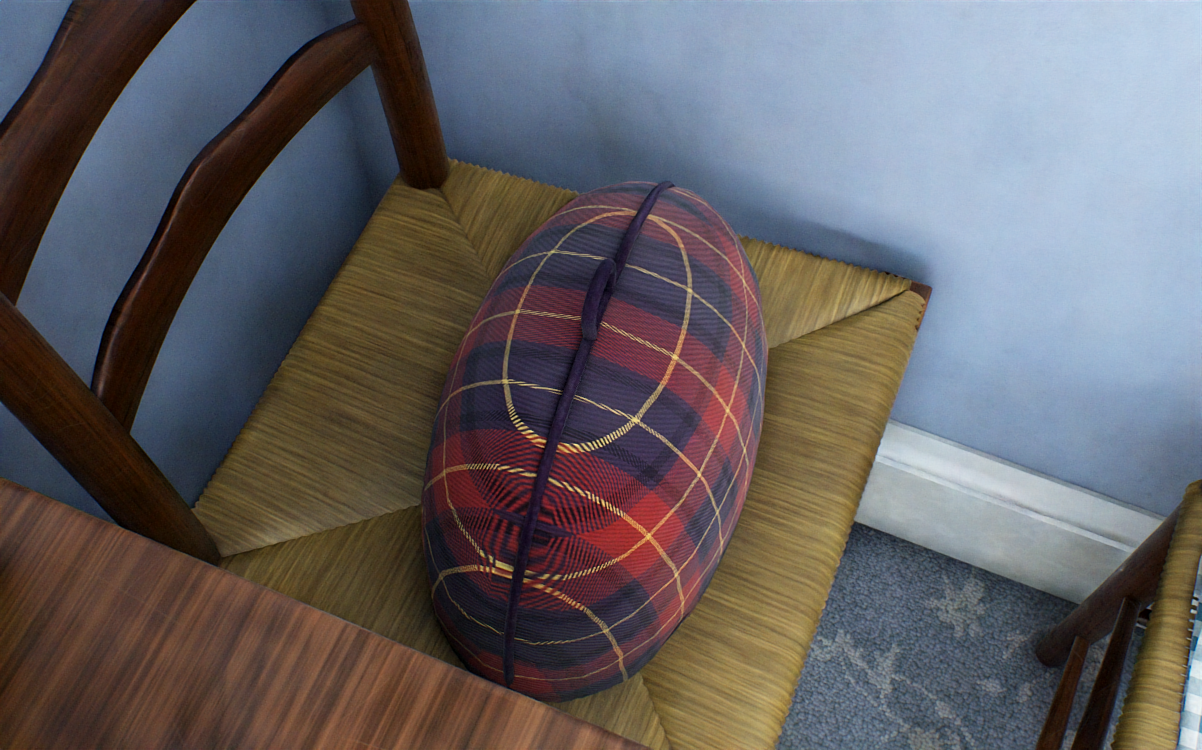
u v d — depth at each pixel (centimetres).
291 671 52.0
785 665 85.3
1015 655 132.0
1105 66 80.4
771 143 98.3
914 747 127.4
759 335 85.6
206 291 103.6
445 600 79.5
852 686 130.3
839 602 134.6
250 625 53.0
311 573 88.0
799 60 90.1
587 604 75.5
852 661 131.6
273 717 51.1
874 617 133.9
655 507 75.5
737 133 98.9
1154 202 88.0
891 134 92.5
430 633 86.2
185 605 53.4
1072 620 119.5
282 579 87.9
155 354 79.2
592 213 82.1
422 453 92.9
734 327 81.0
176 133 92.3
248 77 98.8
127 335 76.3
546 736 50.9
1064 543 125.6
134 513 77.9
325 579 87.8
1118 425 110.4
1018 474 121.6
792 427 93.8
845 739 127.8
